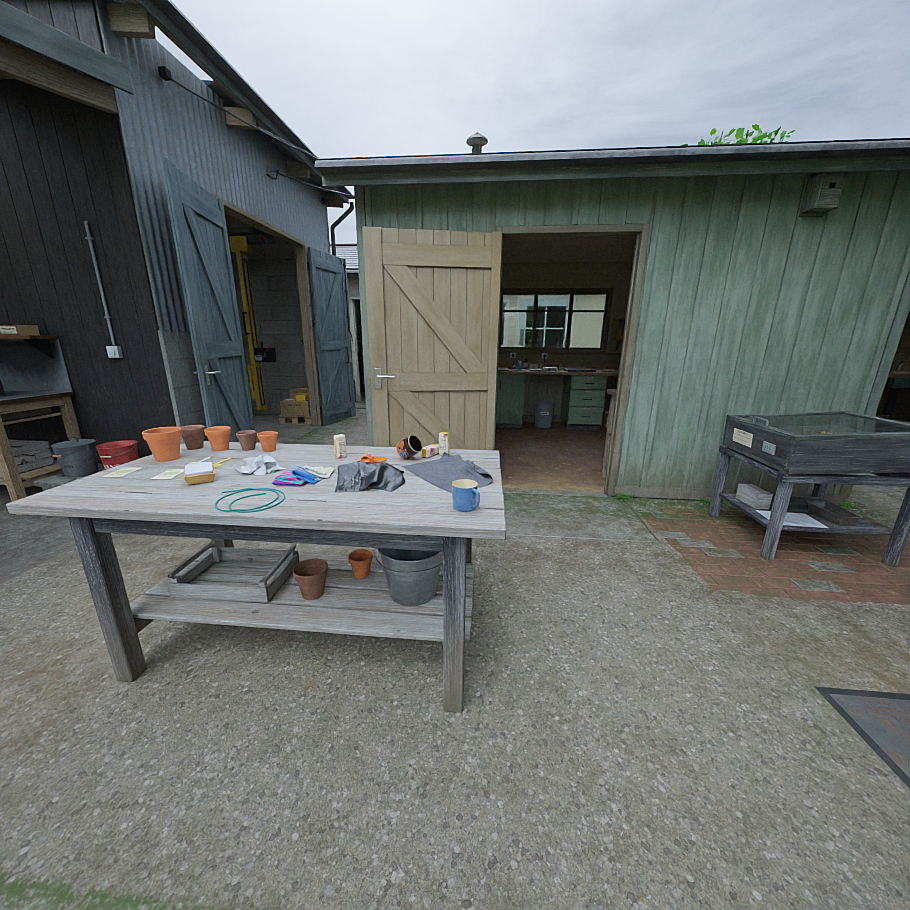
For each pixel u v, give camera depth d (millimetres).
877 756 1263
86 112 2625
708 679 1546
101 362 3124
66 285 2973
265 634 1764
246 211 3981
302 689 1489
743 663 1624
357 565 1716
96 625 1811
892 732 1339
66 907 915
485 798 1139
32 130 2688
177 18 2606
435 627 1463
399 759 1243
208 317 3253
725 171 2415
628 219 2761
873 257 2699
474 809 1112
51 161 2733
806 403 2996
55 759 1236
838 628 1826
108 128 2640
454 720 1372
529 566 2308
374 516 1173
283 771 1206
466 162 2442
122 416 3242
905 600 2030
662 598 2030
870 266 2716
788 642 1739
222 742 1292
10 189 2813
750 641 1743
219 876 970
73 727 1338
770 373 2969
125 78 2523
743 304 2856
